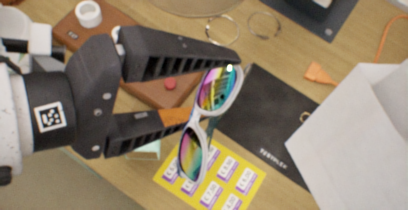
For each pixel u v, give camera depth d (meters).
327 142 0.485
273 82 0.672
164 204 0.575
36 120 0.253
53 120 0.259
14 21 0.620
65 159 1.435
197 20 0.710
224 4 0.708
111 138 0.334
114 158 0.595
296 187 0.604
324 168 0.524
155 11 0.709
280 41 0.709
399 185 0.384
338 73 0.694
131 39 0.261
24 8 0.686
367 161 0.414
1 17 0.600
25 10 0.684
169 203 0.576
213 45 0.319
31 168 1.410
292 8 0.735
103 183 1.413
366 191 0.444
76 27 0.642
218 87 0.345
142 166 0.594
